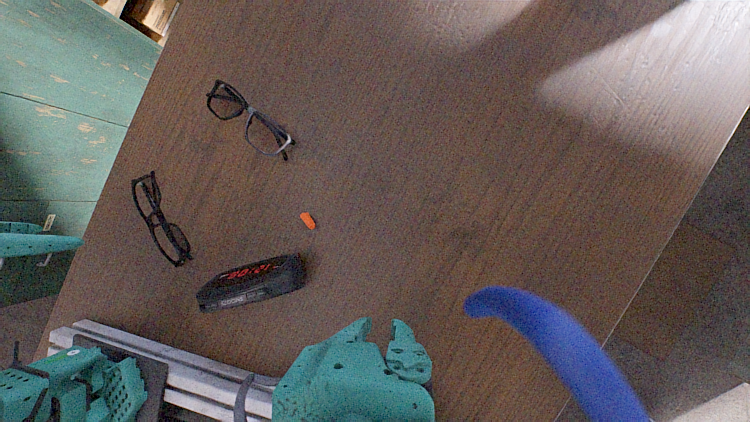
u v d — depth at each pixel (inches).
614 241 10.72
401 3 11.86
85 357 10.44
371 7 12.06
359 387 3.58
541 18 11.02
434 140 11.72
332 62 12.35
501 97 11.29
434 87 11.69
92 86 42.35
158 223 12.88
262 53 12.86
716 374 42.00
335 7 12.30
